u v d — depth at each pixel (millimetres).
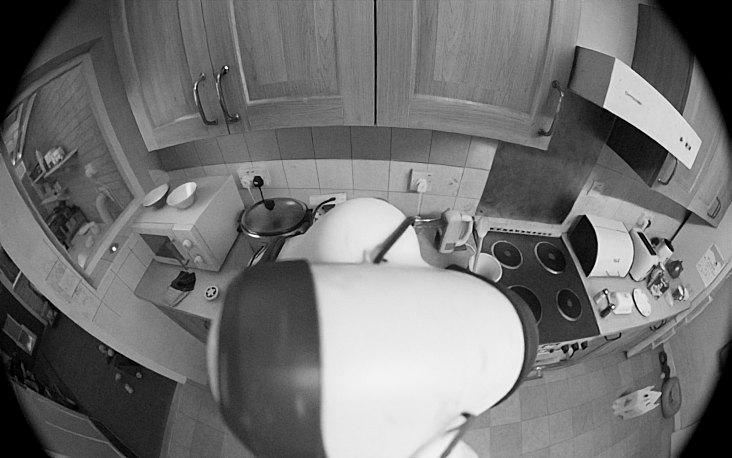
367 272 114
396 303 98
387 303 97
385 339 86
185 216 763
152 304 950
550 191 880
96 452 406
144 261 906
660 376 859
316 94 460
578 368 1271
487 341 104
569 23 225
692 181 293
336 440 70
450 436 95
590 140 651
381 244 175
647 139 391
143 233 770
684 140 178
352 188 1027
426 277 122
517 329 123
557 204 922
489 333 108
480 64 363
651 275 745
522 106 410
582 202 882
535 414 1124
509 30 291
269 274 93
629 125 468
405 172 940
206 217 802
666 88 212
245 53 382
